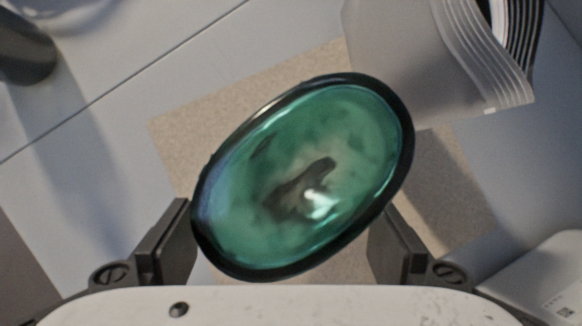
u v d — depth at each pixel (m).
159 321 0.057
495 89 0.135
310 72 0.338
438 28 0.144
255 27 0.342
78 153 0.327
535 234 0.342
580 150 0.350
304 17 0.345
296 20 0.344
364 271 0.329
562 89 0.353
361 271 0.329
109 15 0.336
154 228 0.106
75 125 0.328
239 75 0.338
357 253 0.330
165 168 0.326
